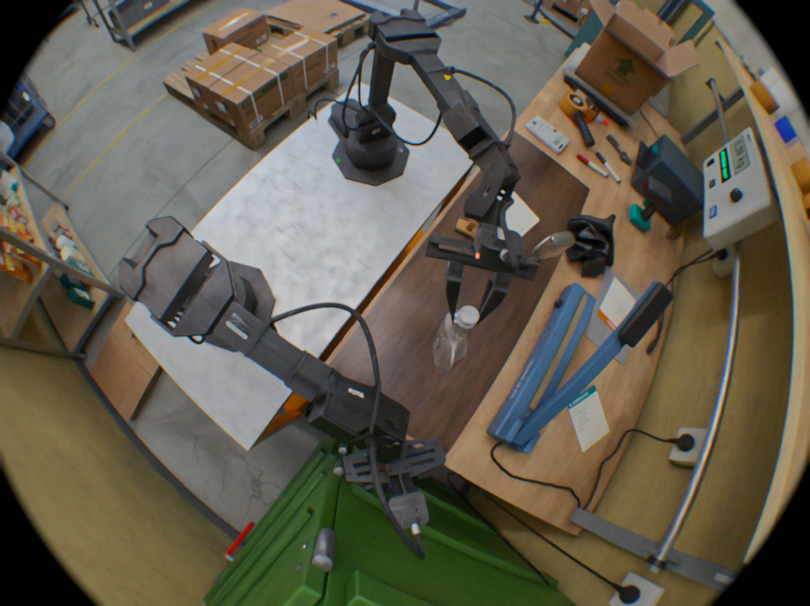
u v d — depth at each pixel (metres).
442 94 0.390
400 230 0.795
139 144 1.652
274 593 0.230
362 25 2.106
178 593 0.582
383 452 0.389
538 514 0.616
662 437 0.614
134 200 1.545
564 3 2.671
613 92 0.951
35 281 0.786
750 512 0.262
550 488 0.637
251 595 0.299
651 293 0.432
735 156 0.473
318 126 0.852
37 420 0.644
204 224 0.725
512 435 0.567
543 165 0.887
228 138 1.748
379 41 0.413
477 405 0.669
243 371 0.651
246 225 0.742
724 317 0.612
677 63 0.734
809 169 0.279
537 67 2.430
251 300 0.649
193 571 0.731
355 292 0.737
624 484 0.627
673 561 0.284
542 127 0.921
